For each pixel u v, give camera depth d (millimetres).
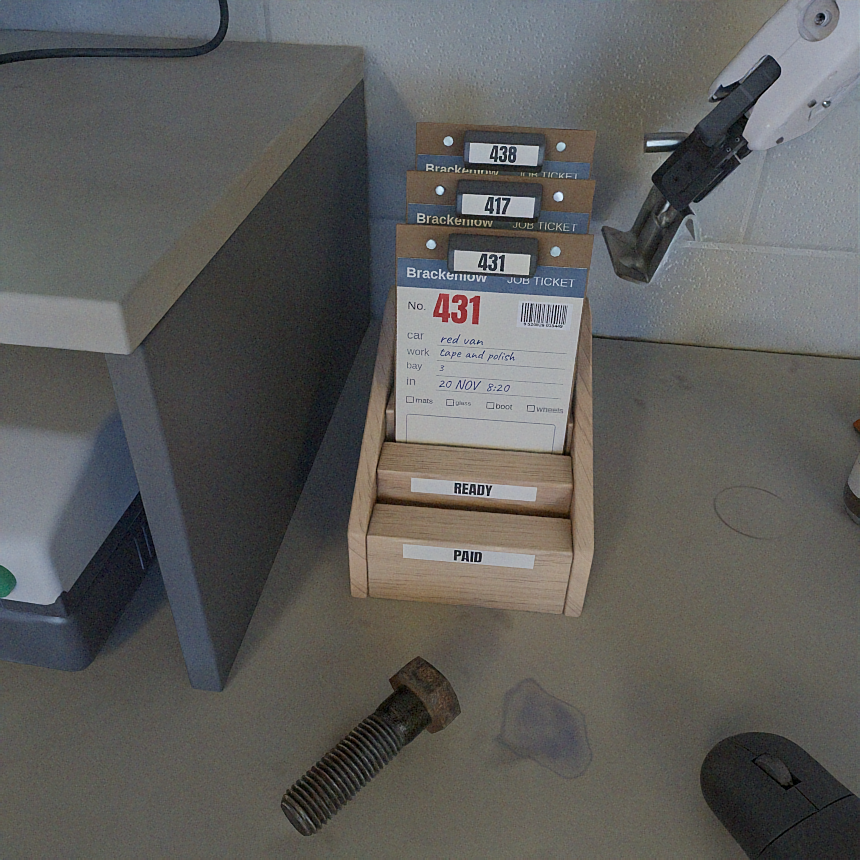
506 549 449
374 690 433
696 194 533
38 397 432
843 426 638
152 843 365
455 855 363
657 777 396
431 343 468
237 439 414
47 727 411
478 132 474
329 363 606
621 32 600
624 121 638
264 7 624
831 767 402
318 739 409
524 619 474
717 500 563
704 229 681
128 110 467
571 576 457
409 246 441
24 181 370
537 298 448
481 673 443
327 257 568
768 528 541
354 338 691
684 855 366
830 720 423
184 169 388
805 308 711
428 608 479
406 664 417
